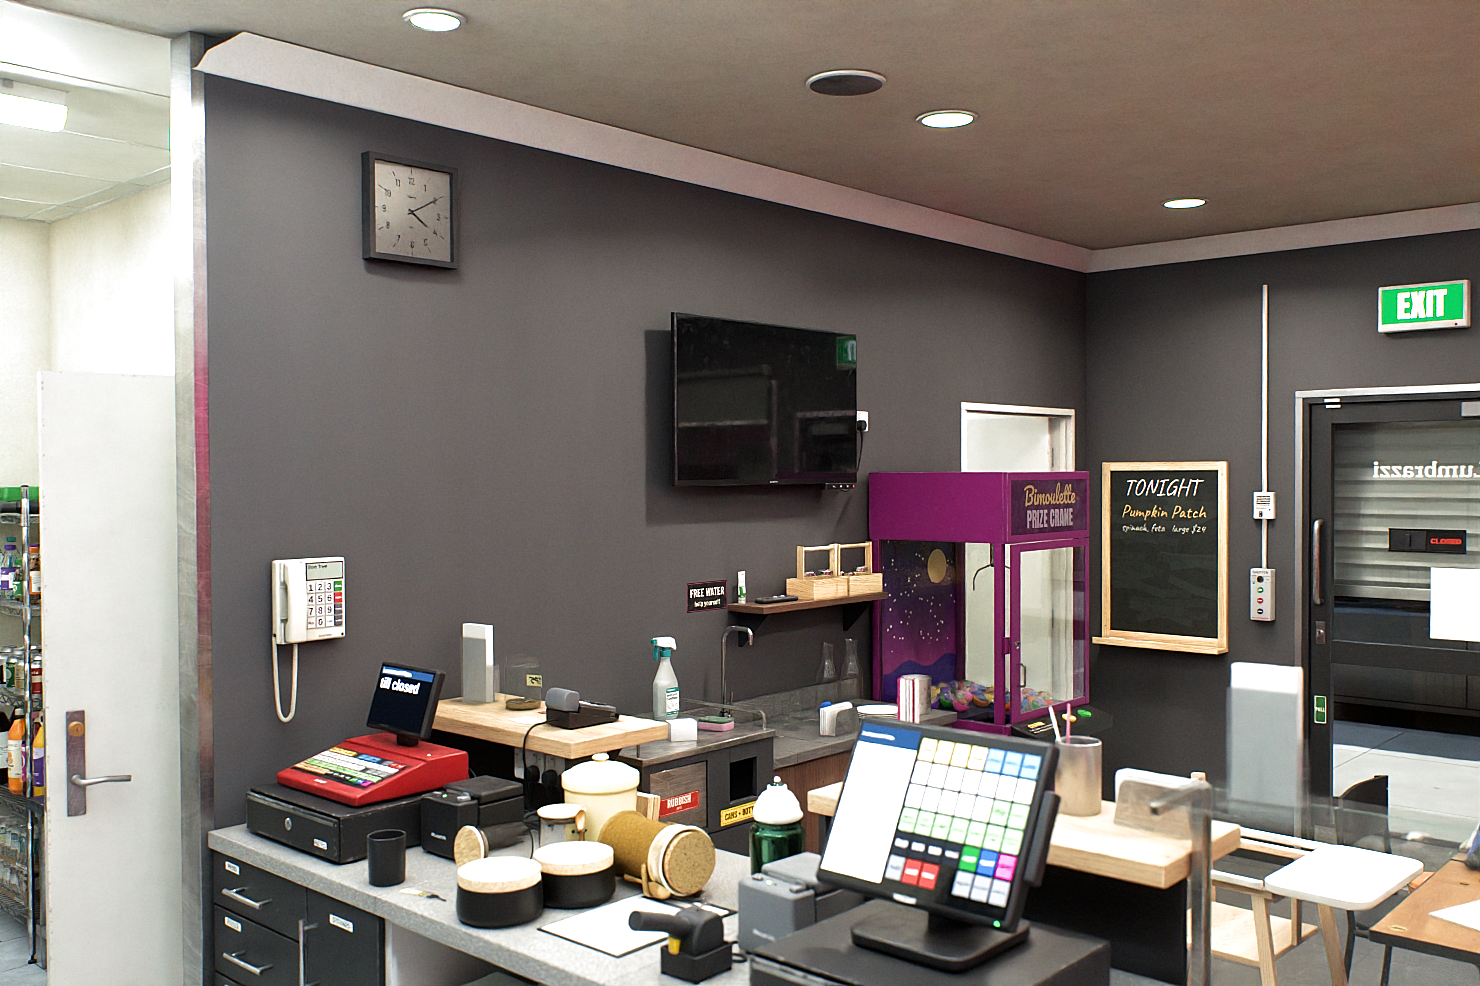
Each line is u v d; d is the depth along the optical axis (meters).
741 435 4.474
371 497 3.521
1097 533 6.479
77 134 4.086
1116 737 6.431
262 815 3.107
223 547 3.216
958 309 5.645
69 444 3.284
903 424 5.350
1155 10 3.043
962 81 3.594
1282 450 5.871
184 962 3.246
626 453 4.211
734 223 4.581
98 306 5.208
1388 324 5.509
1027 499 4.820
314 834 2.950
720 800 3.827
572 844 2.734
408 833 3.027
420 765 3.080
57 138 4.150
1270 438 5.905
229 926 3.134
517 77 3.537
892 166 4.598
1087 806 2.420
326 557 3.424
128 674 3.376
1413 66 3.479
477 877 2.515
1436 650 5.483
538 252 3.936
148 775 3.409
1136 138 4.224
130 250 5.002
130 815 3.383
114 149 4.295
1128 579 6.356
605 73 3.505
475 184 3.763
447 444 3.701
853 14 3.060
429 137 3.646
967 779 2.069
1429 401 5.484
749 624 4.580
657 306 4.307
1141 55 3.375
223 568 3.217
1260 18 3.101
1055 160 4.521
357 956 2.757
